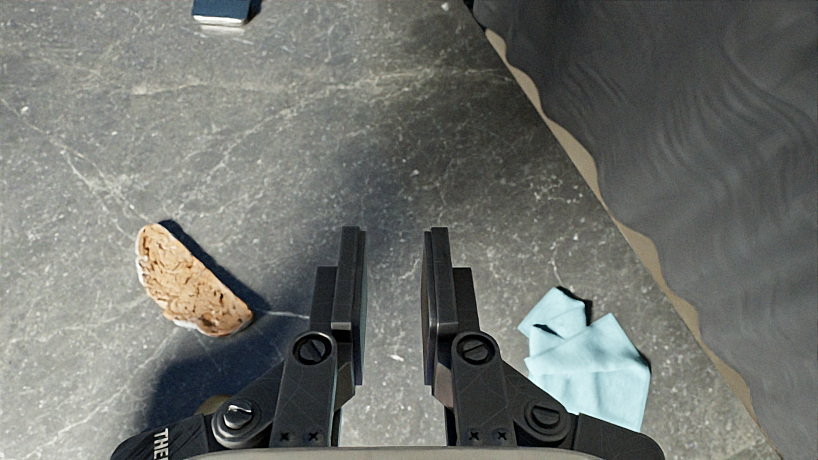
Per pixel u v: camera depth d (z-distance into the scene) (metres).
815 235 0.461
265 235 0.692
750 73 0.436
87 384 0.626
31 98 0.752
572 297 0.673
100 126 0.740
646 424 0.624
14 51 0.777
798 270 0.499
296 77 0.773
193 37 0.792
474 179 0.725
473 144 0.743
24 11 0.800
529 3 0.676
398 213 0.706
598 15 0.574
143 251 0.667
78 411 0.616
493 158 0.736
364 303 0.164
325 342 0.138
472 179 0.725
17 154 0.723
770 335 0.552
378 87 0.771
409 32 0.804
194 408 0.620
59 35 0.788
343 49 0.791
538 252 0.692
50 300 0.658
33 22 0.794
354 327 0.140
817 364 0.529
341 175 0.723
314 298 0.153
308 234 0.693
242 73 0.773
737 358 0.623
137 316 0.654
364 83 0.772
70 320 0.651
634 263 0.690
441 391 0.145
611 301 0.672
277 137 0.740
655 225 0.669
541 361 0.627
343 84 0.771
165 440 0.122
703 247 0.592
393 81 0.775
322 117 0.752
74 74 0.766
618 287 0.678
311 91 0.766
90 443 0.605
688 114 0.514
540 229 0.703
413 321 0.658
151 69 0.772
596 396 0.626
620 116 0.642
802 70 0.405
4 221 0.691
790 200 0.462
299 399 0.123
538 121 0.757
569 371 0.625
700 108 0.497
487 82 0.777
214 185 0.714
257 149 0.733
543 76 0.742
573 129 0.738
